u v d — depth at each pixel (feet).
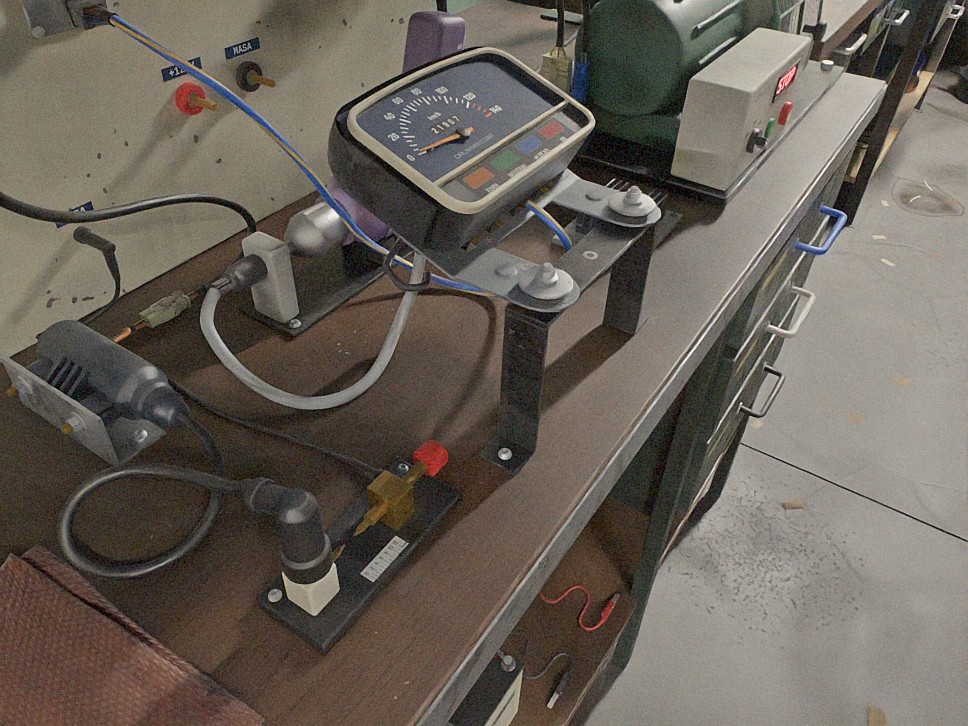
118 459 1.538
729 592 4.602
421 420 1.660
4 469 1.522
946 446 5.597
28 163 1.640
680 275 2.125
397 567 1.341
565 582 3.865
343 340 1.865
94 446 1.535
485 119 1.549
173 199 1.764
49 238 1.745
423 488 1.471
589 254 1.551
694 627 4.417
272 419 1.650
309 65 2.209
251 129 2.119
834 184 3.342
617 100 2.538
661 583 4.638
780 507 5.116
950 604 4.579
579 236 2.234
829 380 6.132
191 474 1.279
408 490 1.366
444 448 1.462
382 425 1.645
